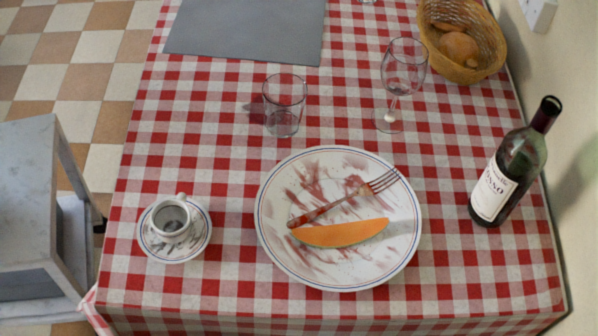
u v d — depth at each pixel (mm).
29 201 1068
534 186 925
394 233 843
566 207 858
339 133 962
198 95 993
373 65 1062
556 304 797
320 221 857
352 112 991
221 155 922
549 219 889
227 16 1115
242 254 823
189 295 780
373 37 1109
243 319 775
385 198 881
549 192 927
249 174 904
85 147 1834
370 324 789
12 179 1094
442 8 1133
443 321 789
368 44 1096
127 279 786
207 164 910
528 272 828
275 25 1105
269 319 774
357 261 821
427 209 886
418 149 953
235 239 837
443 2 1199
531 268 833
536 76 987
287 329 807
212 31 1086
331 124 972
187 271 801
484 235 864
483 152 959
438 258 837
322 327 797
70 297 1177
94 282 1363
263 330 816
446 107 1014
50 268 1040
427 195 901
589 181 784
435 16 1138
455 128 986
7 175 1099
